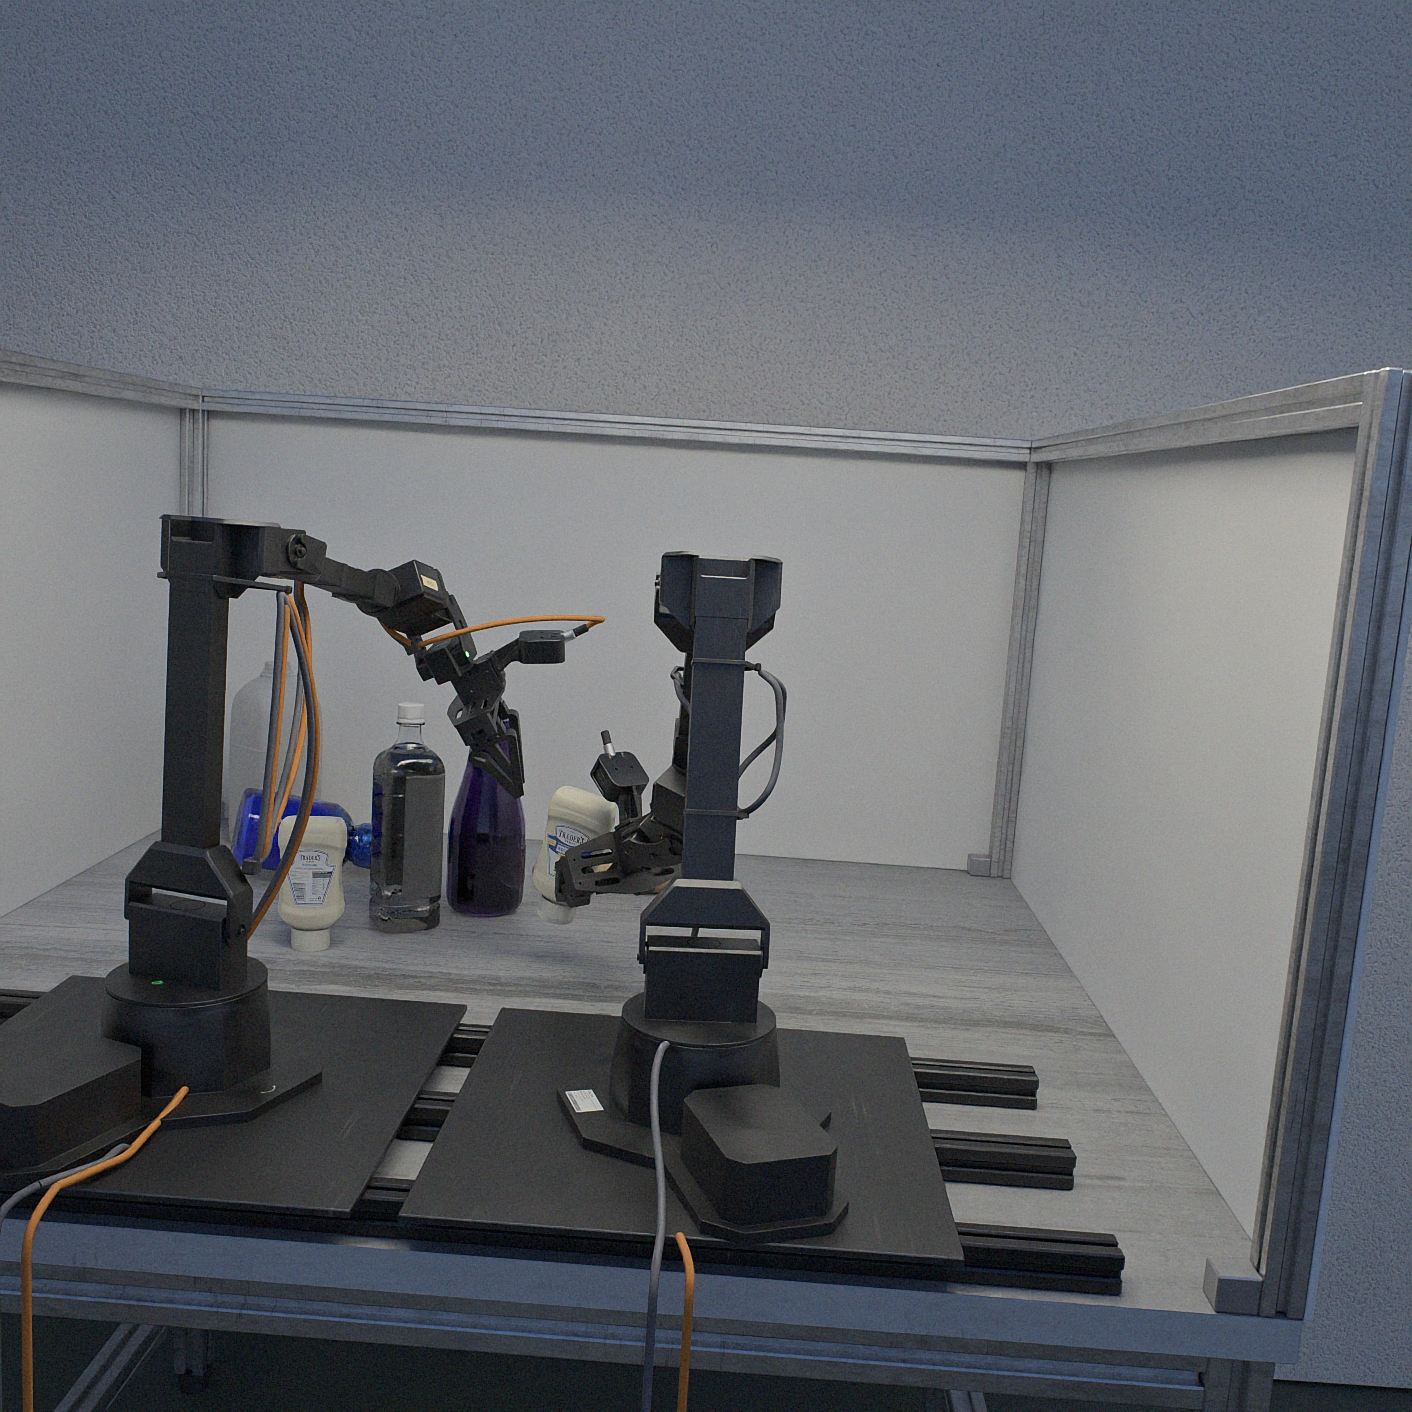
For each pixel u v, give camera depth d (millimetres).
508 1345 963
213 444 1985
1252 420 1059
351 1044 1190
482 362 2118
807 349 2105
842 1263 947
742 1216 916
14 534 1535
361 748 2043
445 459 1976
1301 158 2050
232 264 2104
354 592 1247
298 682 1196
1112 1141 1179
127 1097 1003
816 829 2036
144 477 1852
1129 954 1389
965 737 2008
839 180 2068
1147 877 1346
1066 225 2071
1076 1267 943
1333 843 880
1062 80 2041
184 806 1076
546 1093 1119
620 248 2089
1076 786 1653
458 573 2000
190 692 1065
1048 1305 933
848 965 1585
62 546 1644
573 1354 962
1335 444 975
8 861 1570
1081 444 1647
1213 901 1158
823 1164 930
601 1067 1154
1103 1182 1105
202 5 2049
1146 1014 1320
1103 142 2052
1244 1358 934
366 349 2118
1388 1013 2242
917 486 1958
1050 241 2075
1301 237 2067
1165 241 2071
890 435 1919
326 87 2063
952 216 2072
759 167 2067
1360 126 2042
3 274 2113
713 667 1076
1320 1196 916
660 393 2119
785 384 2114
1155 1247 1011
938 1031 1402
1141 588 1435
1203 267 2076
